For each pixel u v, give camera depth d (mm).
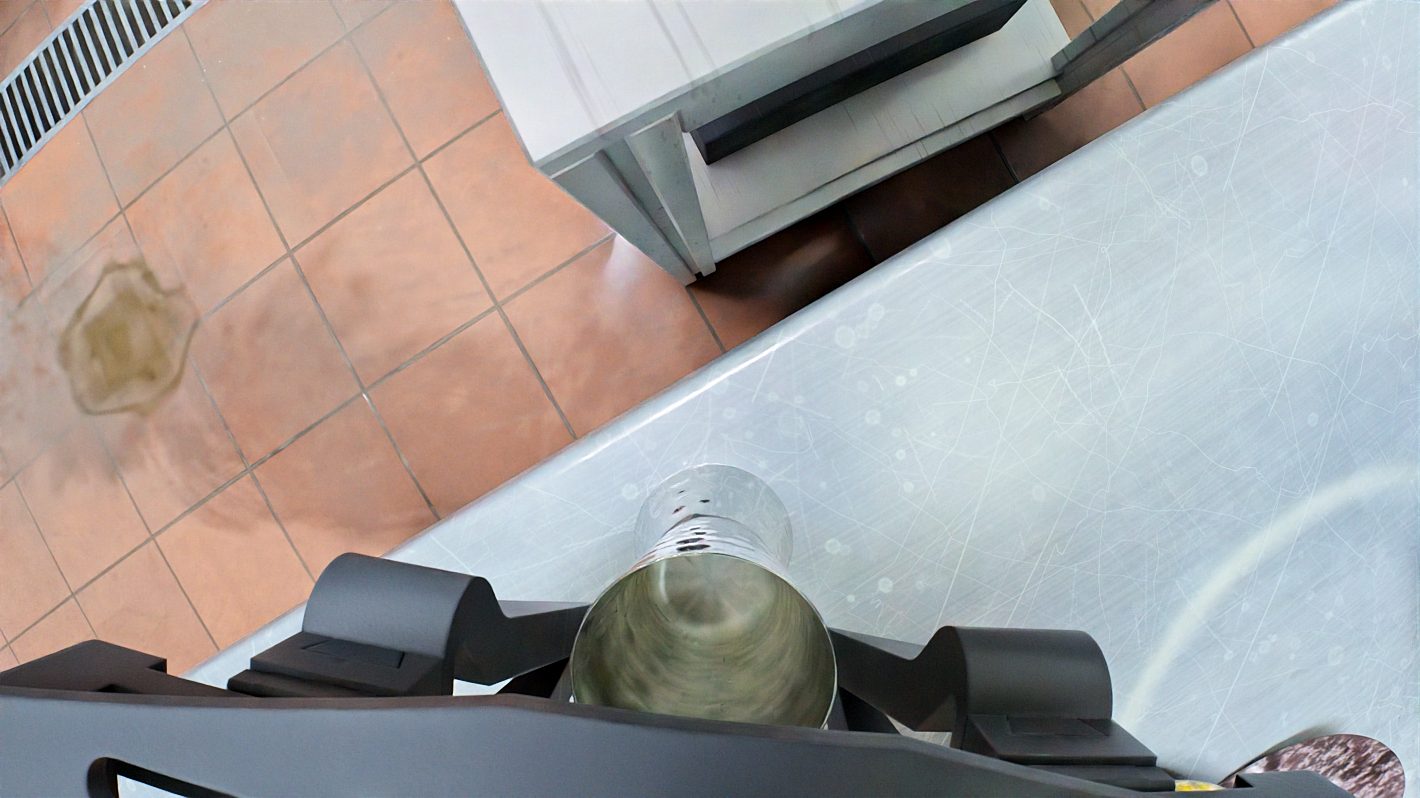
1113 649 224
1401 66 206
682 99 204
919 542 223
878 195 920
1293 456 218
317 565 976
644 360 943
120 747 54
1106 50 653
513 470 958
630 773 53
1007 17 708
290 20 920
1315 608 221
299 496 969
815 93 679
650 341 941
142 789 238
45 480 981
